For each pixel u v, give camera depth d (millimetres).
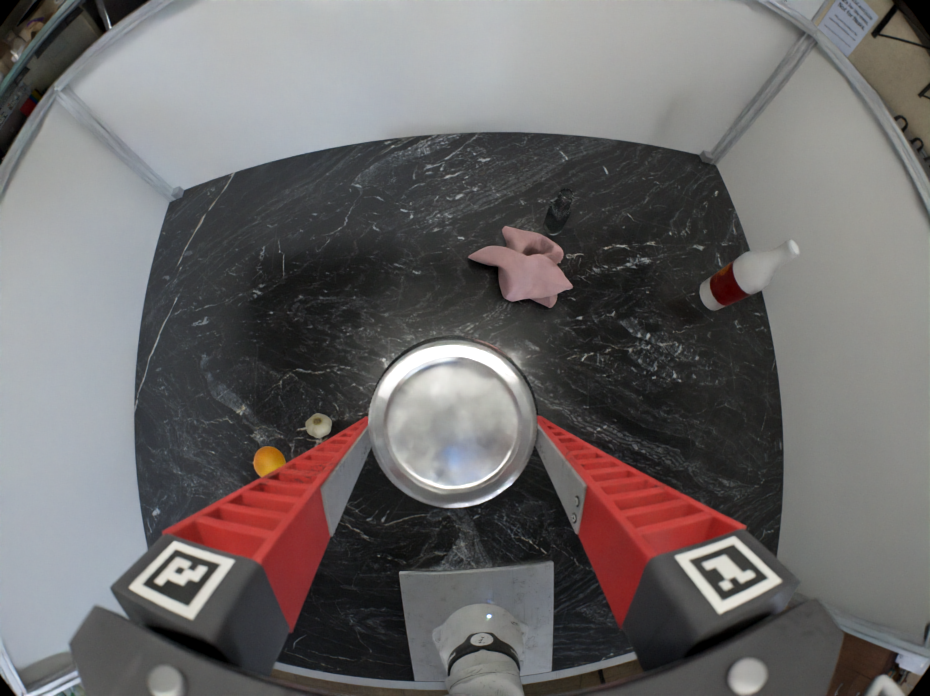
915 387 223
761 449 602
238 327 661
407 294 672
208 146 623
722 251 698
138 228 627
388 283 676
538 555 575
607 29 431
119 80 312
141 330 663
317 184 728
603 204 714
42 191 278
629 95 599
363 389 637
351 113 649
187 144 588
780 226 569
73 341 430
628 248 693
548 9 405
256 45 402
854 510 334
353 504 595
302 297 672
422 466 143
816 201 434
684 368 642
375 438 141
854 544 305
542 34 465
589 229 701
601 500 82
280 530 65
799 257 526
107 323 542
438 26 448
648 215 711
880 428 305
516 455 141
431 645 524
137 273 644
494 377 149
